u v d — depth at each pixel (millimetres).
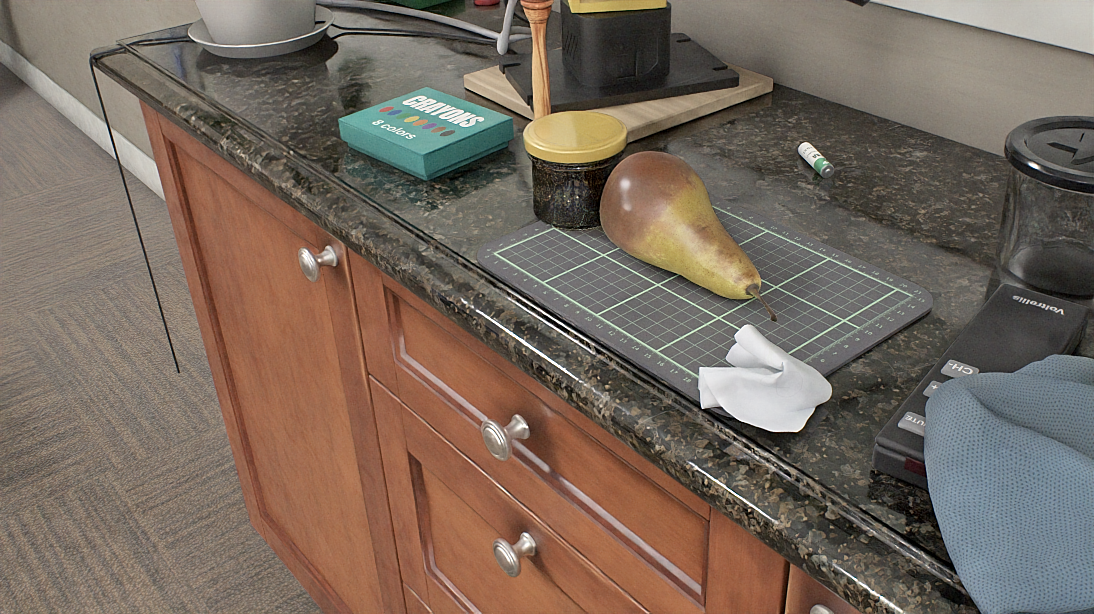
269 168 832
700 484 515
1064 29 700
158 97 983
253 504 1413
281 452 1235
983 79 766
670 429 536
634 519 652
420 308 767
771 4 893
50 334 2100
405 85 951
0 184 2716
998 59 751
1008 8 724
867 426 520
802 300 615
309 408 1088
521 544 760
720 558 579
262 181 841
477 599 913
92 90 2772
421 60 1007
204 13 1029
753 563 557
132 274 2292
